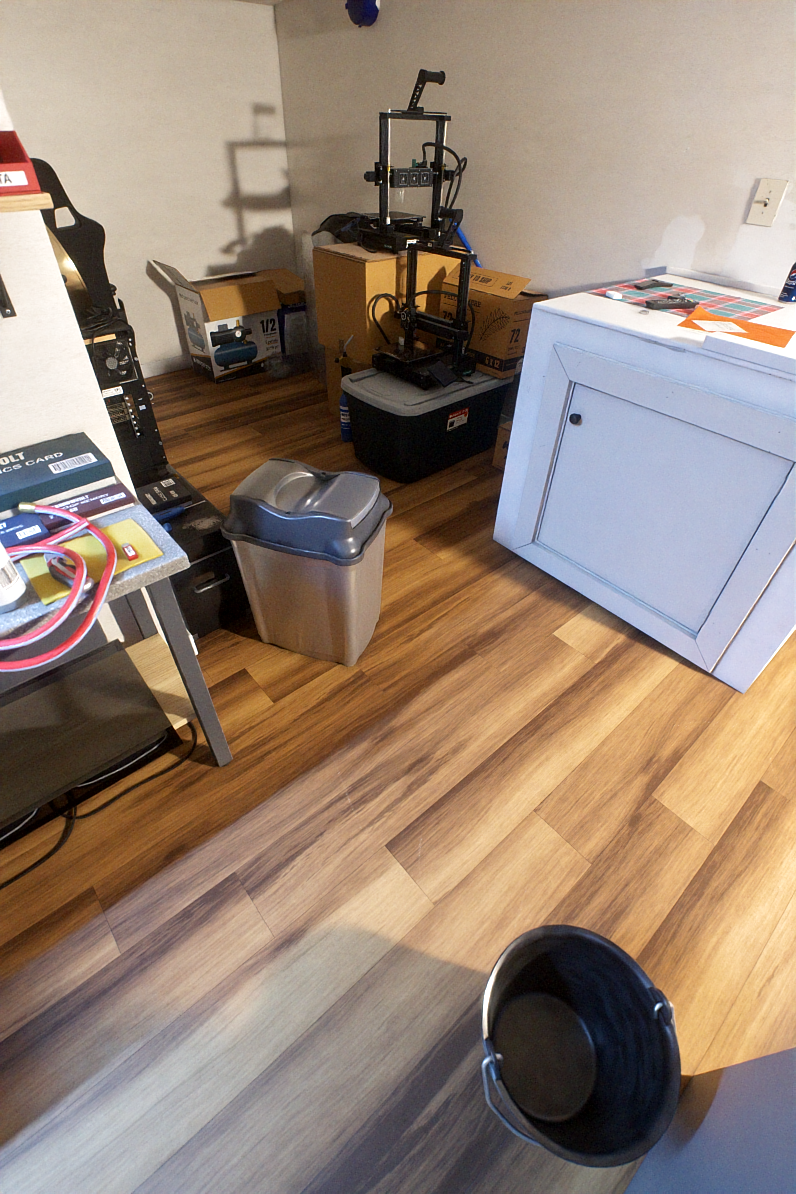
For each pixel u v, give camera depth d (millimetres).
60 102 2574
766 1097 687
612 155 1997
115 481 1066
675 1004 1044
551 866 1247
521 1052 980
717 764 1455
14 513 972
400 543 2196
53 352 1045
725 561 1510
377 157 2851
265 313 3449
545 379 1707
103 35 2540
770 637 1500
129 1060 962
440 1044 994
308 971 1080
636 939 1132
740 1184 596
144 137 2871
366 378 2512
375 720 1547
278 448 2810
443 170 2458
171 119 2905
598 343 1520
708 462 1429
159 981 1059
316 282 2681
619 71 1856
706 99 1708
